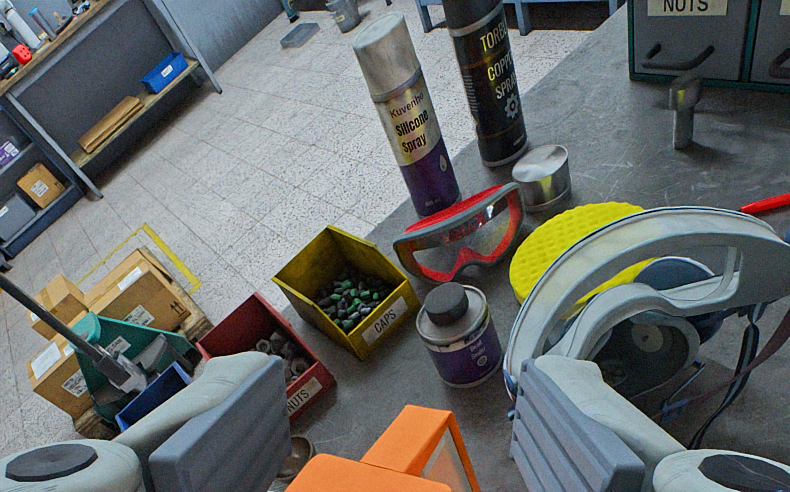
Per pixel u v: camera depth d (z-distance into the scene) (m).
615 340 0.455
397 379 0.590
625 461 0.055
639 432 0.061
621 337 0.447
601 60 0.730
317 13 4.382
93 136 4.297
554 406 0.075
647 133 0.615
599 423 0.065
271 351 0.704
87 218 4.300
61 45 3.750
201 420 0.066
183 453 0.057
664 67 0.596
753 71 0.559
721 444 0.403
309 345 0.693
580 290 0.329
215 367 0.086
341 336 0.612
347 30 3.802
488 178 0.706
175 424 0.065
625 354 0.456
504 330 0.557
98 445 0.056
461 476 0.406
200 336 2.373
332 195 2.679
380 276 0.663
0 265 4.480
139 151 4.626
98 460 0.053
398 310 0.620
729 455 0.053
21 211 4.504
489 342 0.503
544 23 2.618
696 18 0.566
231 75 4.568
